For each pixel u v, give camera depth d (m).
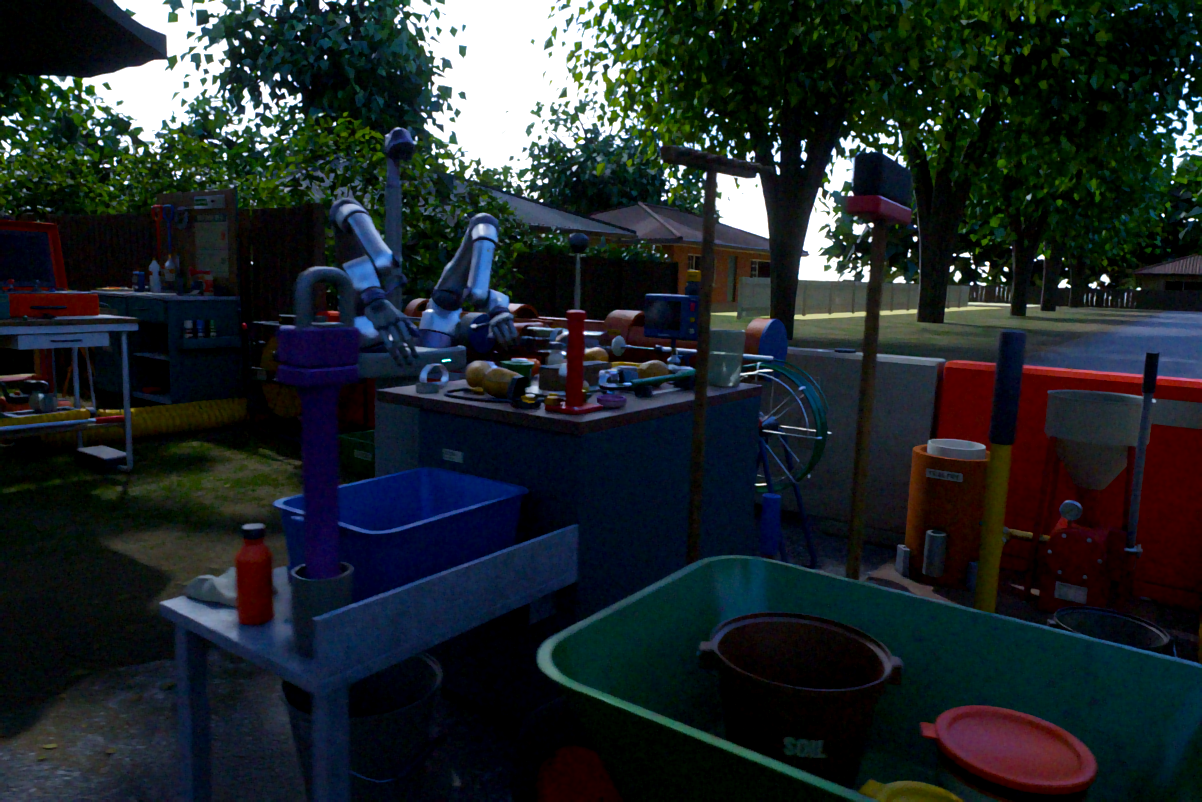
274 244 5.937
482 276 2.533
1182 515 2.904
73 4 4.196
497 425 1.853
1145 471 2.967
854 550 1.539
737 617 1.299
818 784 0.833
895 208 1.432
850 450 3.589
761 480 3.766
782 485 3.028
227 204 5.972
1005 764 1.033
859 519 1.529
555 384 2.079
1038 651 1.229
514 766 1.465
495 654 1.930
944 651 1.297
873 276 1.467
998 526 1.388
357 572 1.471
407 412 2.774
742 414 2.317
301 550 1.560
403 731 1.587
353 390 5.519
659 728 0.961
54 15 4.326
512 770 1.470
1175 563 2.858
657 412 1.947
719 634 1.255
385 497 1.805
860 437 1.510
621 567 1.894
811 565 3.095
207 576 1.562
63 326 3.897
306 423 1.287
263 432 5.273
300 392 1.279
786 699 1.093
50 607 2.592
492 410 1.844
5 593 2.680
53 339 3.880
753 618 1.315
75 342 3.957
